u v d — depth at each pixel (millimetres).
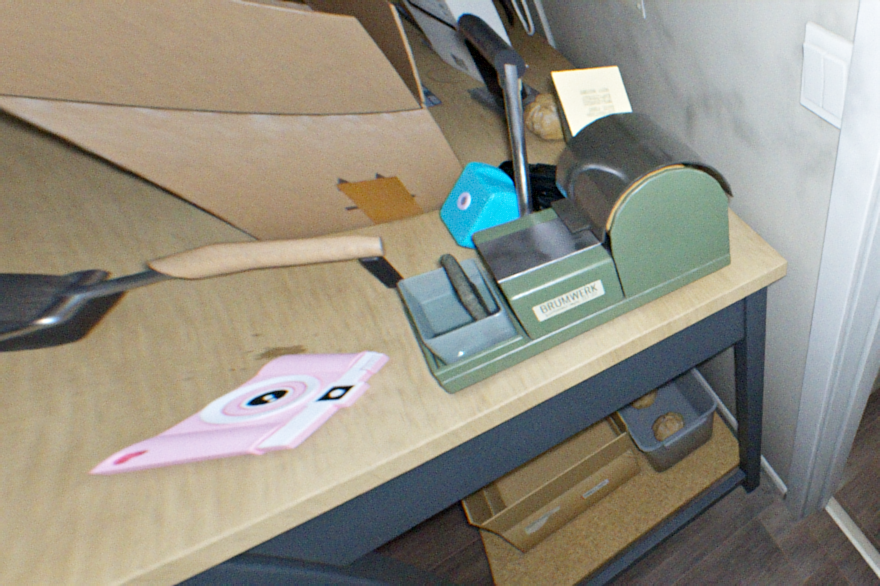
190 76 538
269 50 538
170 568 428
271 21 527
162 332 542
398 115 611
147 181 676
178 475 457
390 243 640
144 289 575
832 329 671
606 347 552
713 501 1161
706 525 1231
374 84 580
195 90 544
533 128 813
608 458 1028
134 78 533
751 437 1047
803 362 831
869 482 1335
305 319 555
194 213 648
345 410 487
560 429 624
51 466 469
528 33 1042
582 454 1189
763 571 1170
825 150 537
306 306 567
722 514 1252
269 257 526
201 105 552
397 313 566
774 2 500
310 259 535
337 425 477
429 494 552
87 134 548
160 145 560
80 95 535
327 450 463
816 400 823
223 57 534
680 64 714
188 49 527
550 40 1137
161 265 520
